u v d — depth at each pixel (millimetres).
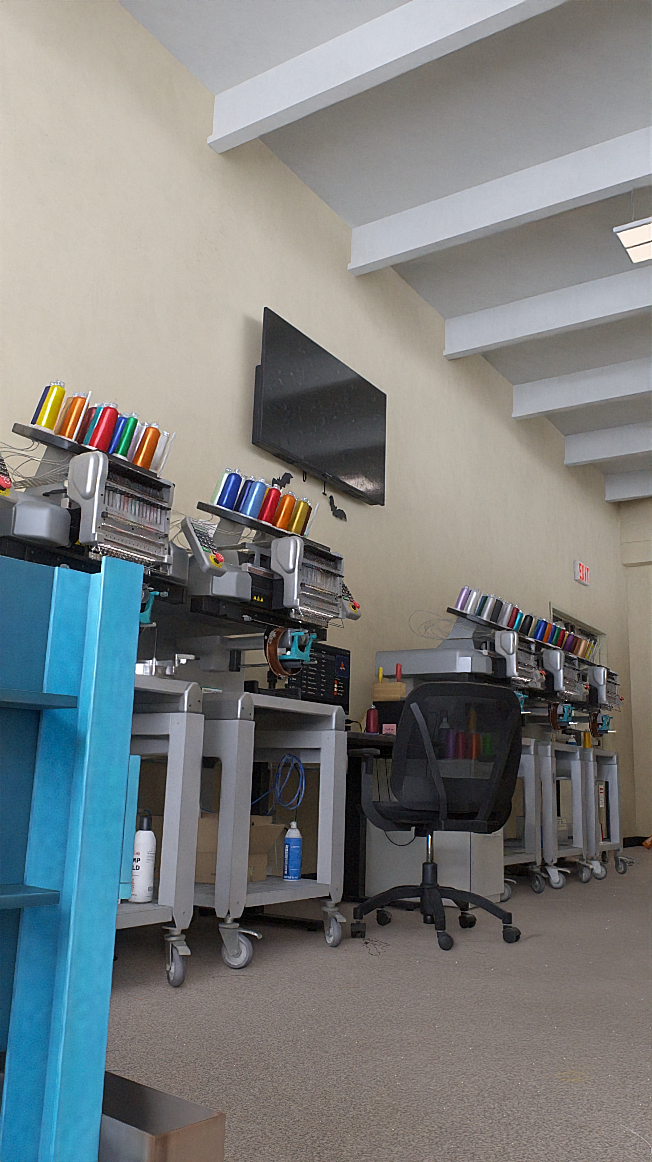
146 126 4163
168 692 2627
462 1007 2384
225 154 4654
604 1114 1631
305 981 2631
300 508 3411
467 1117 1594
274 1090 1700
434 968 2878
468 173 5147
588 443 8773
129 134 4062
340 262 5542
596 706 6622
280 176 5068
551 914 4204
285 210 5079
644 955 3230
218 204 4566
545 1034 2149
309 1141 1465
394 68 4013
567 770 5928
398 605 5757
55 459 2676
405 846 4466
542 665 5809
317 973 2745
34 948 742
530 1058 1954
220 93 4606
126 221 3994
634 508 10299
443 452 6533
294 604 3152
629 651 10166
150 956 2919
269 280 4883
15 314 3439
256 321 4747
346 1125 1538
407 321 6240
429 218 5388
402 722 3333
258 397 4566
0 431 3332
